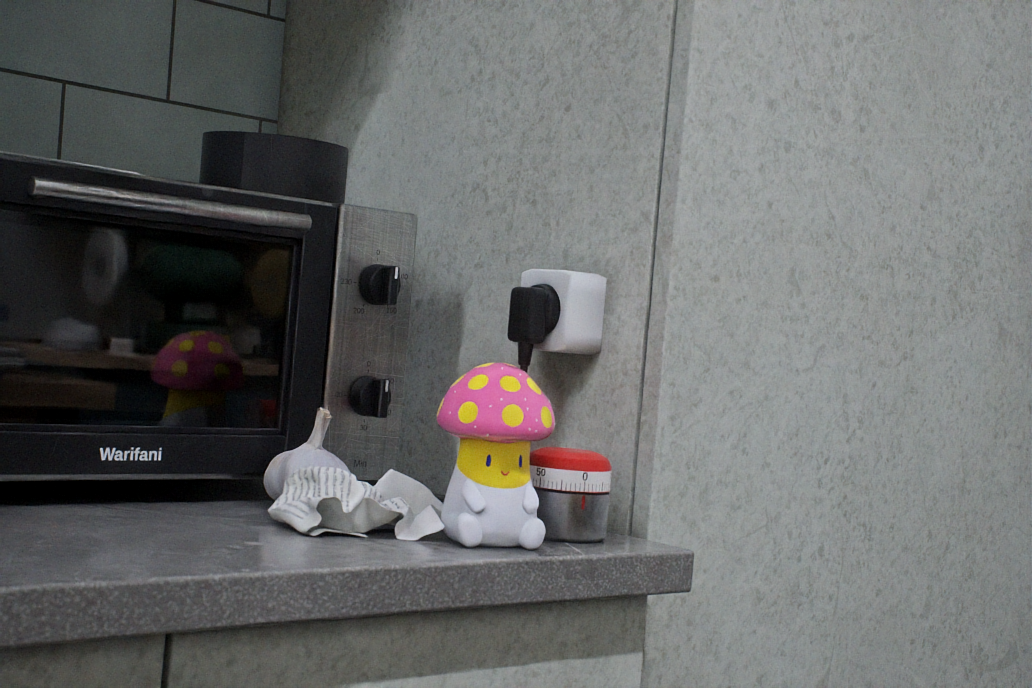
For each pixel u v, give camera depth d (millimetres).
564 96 1198
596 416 1150
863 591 1284
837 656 1265
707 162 1123
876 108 1253
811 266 1212
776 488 1200
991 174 1370
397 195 1355
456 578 923
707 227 1128
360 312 1172
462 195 1286
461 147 1291
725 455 1158
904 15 1269
